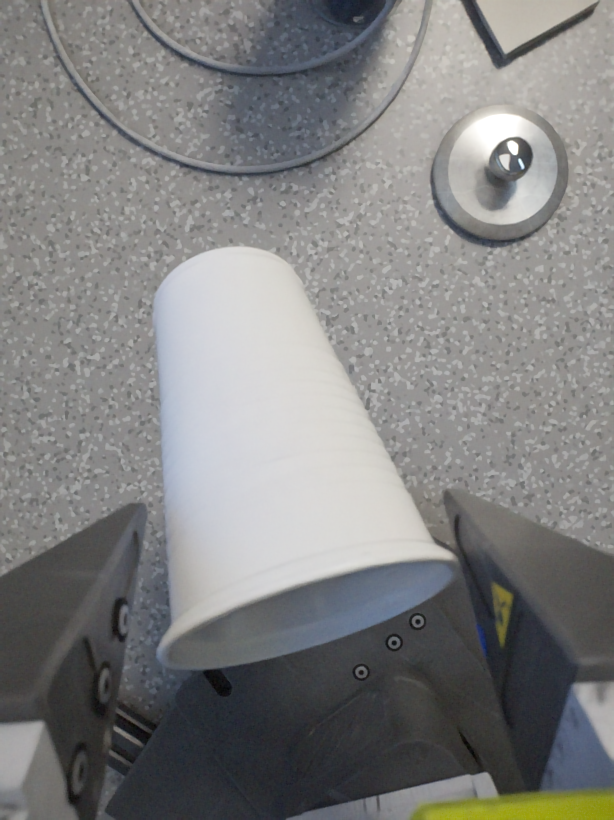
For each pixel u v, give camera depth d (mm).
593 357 302
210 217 304
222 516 117
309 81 300
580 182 298
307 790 230
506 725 100
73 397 309
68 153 304
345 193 302
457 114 299
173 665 130
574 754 76
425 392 305
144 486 310
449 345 303
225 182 303
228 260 158
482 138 291
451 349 303
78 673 86
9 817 66
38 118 304
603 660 75
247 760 278
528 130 291
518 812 58
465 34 297
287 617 162
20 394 310
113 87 303
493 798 60
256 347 139
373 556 107
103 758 94
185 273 159
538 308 301
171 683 314
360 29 298
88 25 302
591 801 59
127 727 299
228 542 114
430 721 232
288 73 300
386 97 296
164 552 311
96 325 308
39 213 306
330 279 304
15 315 308
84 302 307
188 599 116
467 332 303
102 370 308
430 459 306
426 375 304
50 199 306
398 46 298
